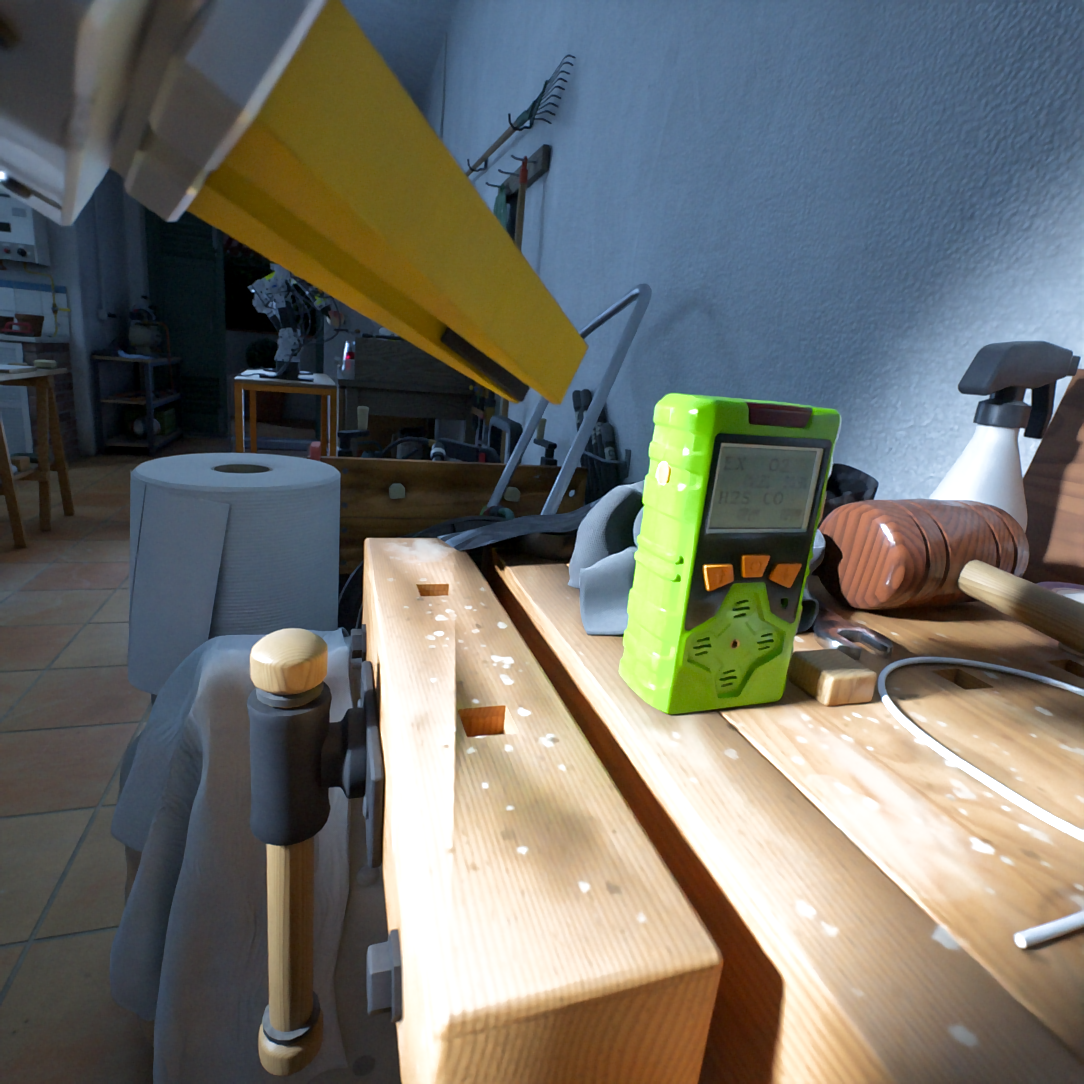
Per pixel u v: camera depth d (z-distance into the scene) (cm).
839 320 80.0
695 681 25.8
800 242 87.2
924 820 21.0
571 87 172.8
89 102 9.0
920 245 68.9
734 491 24.1
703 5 111.0
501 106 246.5
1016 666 34.2
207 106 9.6
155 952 51.8
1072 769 24.9
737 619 25.9
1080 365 53.9
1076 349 54.3
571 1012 14.3
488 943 15.1
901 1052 13.5
